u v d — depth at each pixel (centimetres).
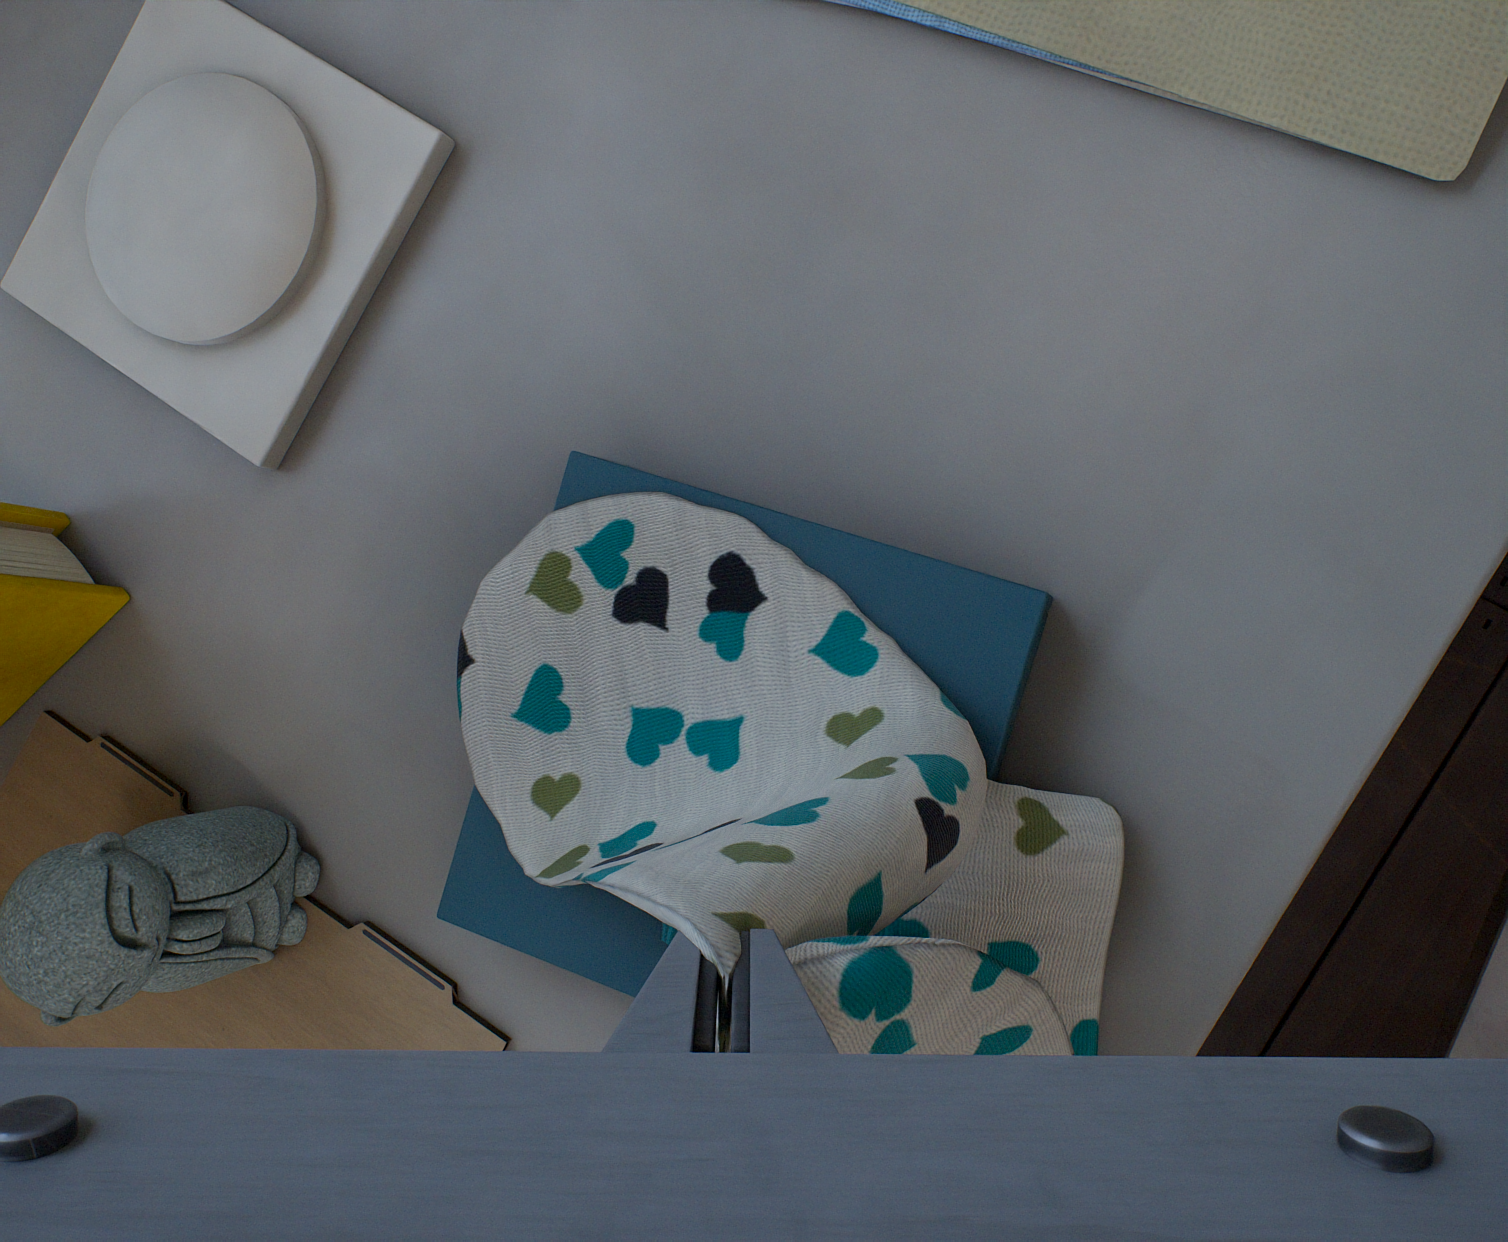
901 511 27.5
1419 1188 9.2
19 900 24.6
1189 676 26.1
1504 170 24.9
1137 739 26.3
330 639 30.6
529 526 29.4
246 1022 30.6
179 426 31.6
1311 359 25.6
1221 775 25.9
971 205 27.2
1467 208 25.0
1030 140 26.9
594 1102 10.2
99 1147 9.5
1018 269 27.0
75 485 32.3
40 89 32.7
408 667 30.1
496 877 27.8
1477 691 94.1
